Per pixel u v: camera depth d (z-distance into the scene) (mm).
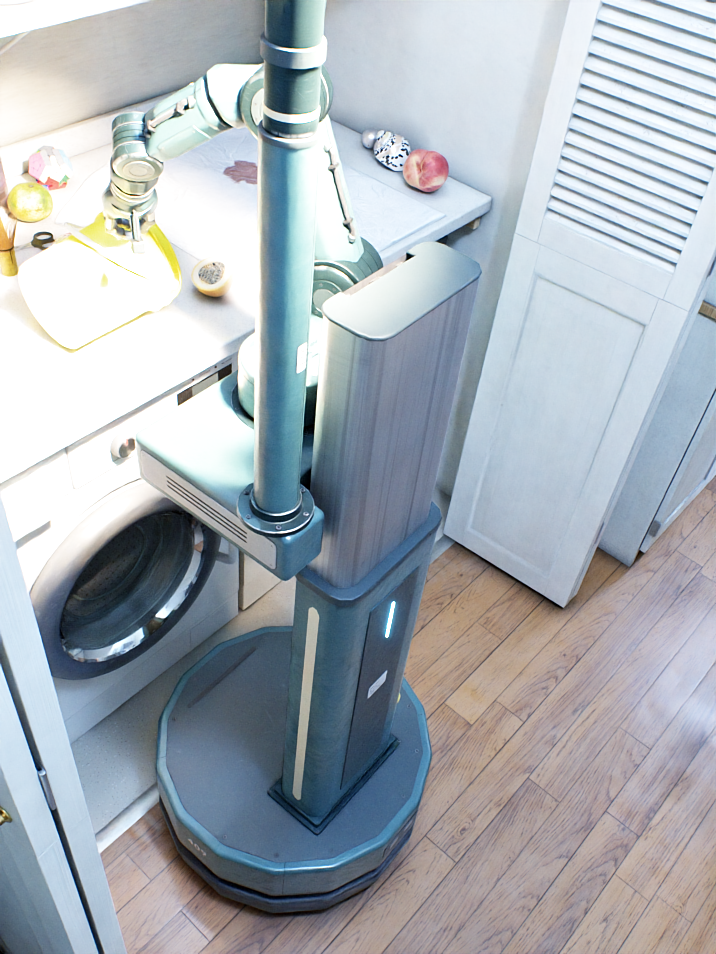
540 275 1830
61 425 1360
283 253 794
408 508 1192
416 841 1882
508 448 2141
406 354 948
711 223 1558
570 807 1963
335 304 926
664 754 2073
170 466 1112
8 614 661
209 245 1728
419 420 1068
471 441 2204
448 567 2400
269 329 855
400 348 930
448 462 2513
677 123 1516
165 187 1863
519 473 2163
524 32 1735
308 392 1117
